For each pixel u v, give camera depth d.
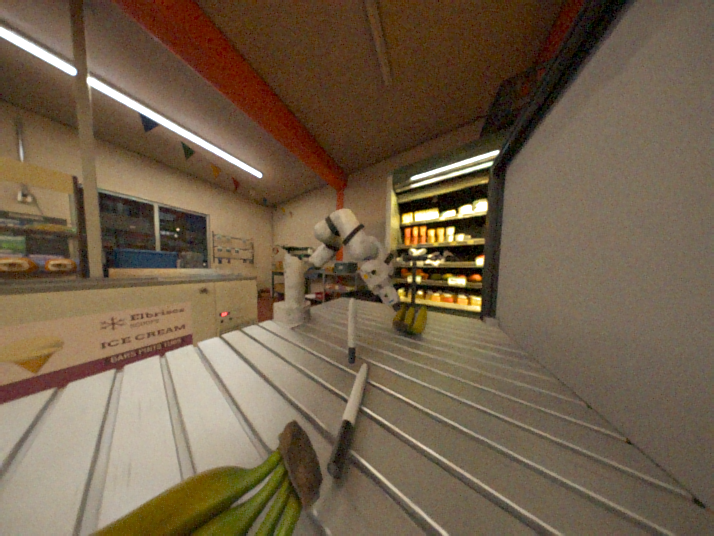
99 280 1.097
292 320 0.504
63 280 0.989
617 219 0.198
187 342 1.131
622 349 0.187
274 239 4.541
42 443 0.165
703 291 0.133
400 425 0.190
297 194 3.748
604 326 0.207
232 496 0.112
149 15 0.947
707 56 0.137
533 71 0.835
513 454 0.163
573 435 0.182
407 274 1.569
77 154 2.032
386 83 1.413
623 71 0.199
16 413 0.198
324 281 2.885
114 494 0.130
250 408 0.210
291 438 0.128
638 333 0.173
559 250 0.286
